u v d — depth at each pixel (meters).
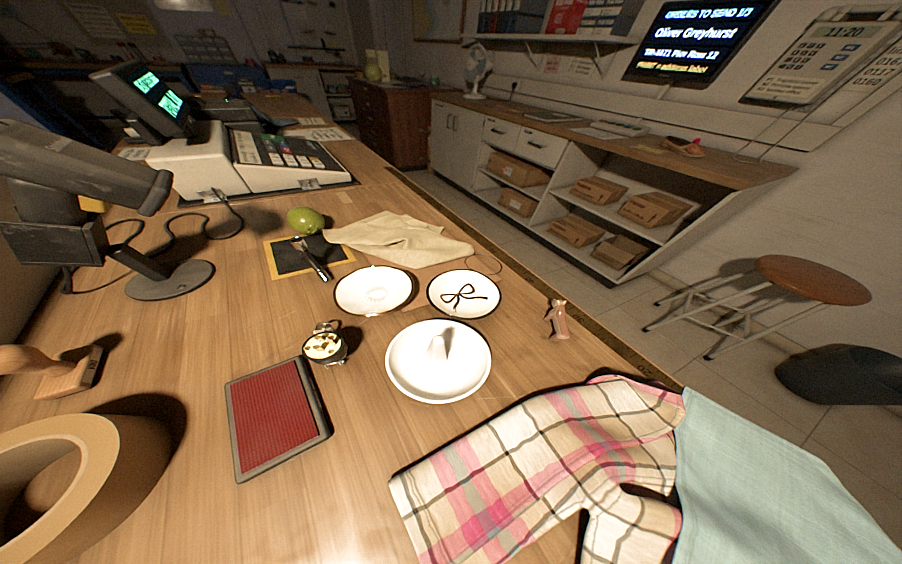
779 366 1.210
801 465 0.229
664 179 1.388
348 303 0.325
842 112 0.893
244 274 0.373
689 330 1.369
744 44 0.952
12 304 0.289
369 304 0.334
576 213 1.941
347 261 0.407
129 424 0.199
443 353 0.251
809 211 1.046
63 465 0.202
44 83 2.978
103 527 0.169
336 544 0.178
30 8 2.588
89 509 0.158
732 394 1.113
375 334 0.308
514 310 0.349
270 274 0.376
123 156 0.681
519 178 1.786
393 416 0.241
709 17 0.975
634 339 1.305
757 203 1.157
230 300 0.335
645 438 0.219
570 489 0.194
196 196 0.508
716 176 0.914
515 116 1.516
